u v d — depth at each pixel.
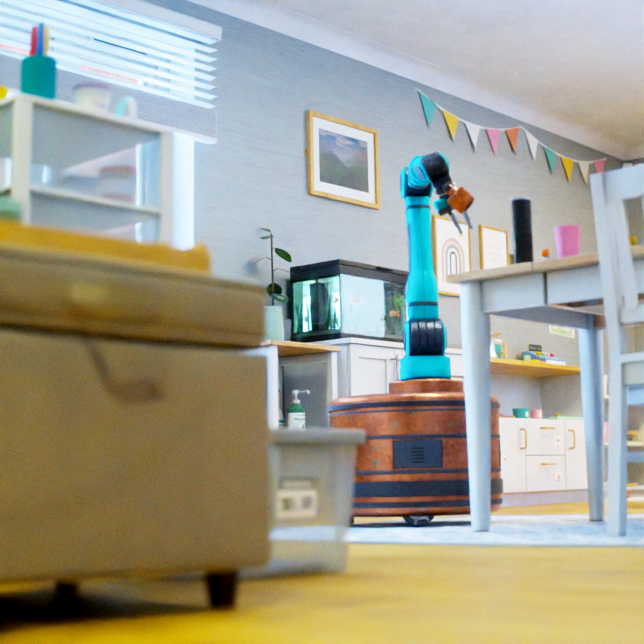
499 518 4.601
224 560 1.515
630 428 7.940
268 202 5.767
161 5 5.374
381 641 1.211
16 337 1.322
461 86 7.009
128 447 1.420
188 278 1.518
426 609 1.501
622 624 1.273
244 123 5.698
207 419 1.517
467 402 3.573
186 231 5.427
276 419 5.095
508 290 3.528
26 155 2.245
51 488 1.333
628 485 7.496
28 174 2.245
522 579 1.892
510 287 3.524
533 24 6.106
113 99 4.986
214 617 1.450
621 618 1.327
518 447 6.375
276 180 5.822
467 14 5.969
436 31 6.205
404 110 6.625
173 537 1.456
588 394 4.064
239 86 5.696
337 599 1.655
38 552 1.312
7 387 1.305
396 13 5.950
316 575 2.082
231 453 1.541
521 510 5.597
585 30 6.185
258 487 1.572
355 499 4.077
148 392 1.452
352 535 3.515
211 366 1.533
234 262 5.564
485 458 3.542
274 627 1.345
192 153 5.445
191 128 5.298
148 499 1.433
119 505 1.401
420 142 6.703
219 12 5.642
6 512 1.286
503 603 1.543
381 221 6.381
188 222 5.423
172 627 1.349
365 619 1.409
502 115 7.352
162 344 1.488
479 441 3.536
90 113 2.367
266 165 5.781
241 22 5.746
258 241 5.692
